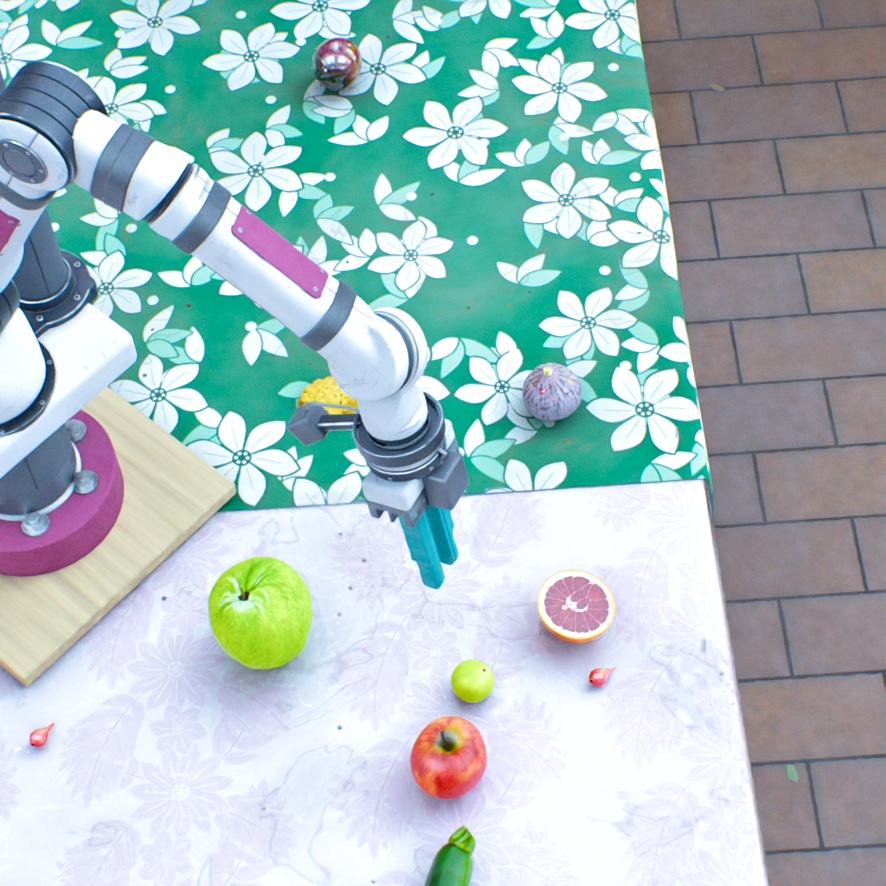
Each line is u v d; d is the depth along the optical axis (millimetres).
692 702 1650
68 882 1583
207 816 1611
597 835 1585
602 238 1952
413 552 1494
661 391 1839
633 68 2089
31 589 1723
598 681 1651
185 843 1597
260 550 1759
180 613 1725
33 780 1637
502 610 1711
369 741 1643
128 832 1605
